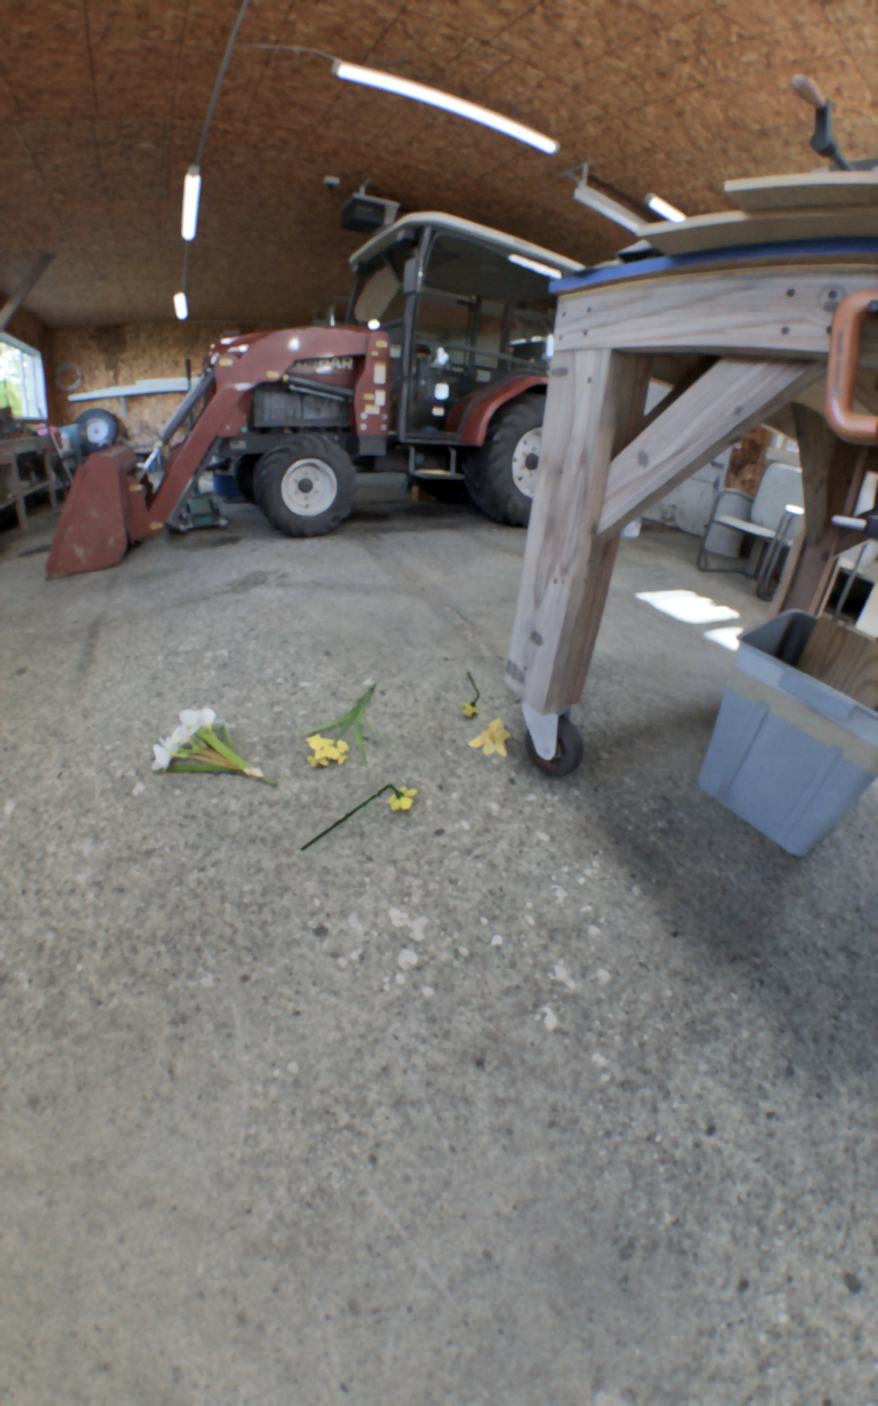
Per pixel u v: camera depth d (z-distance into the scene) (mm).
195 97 1148
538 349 3145
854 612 2759
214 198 2259
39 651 1331
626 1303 246
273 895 714
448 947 665
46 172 1383
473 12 755
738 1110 428
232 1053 487
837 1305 171
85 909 622
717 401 470
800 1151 360
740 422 452
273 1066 482
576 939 684
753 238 305
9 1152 293
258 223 2792
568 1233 325
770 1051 494
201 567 2147
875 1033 479
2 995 461
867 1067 436
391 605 1834
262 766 983
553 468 729
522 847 851
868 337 268
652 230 361
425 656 1482
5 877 629
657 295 457
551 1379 180
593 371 594
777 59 611
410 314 2250
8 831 714
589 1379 175
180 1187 330
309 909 701
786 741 794
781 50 559
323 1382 174
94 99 943
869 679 943
